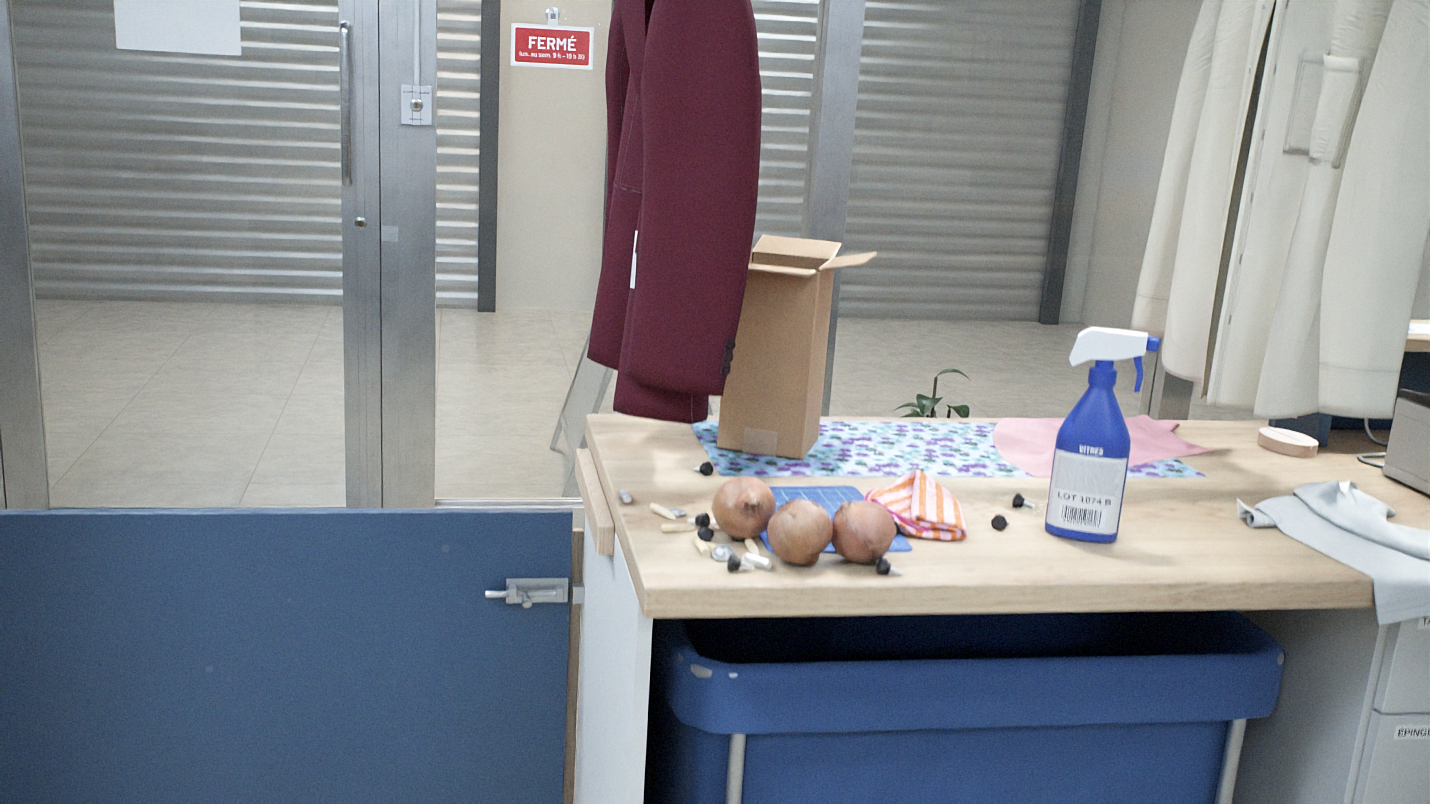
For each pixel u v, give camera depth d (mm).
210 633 2032
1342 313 1759
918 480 1700
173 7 3413
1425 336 2120
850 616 2124
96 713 2037
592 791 1947
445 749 2149
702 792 1666
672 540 1578
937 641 2159
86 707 2032
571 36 3607
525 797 2196
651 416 1682
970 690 1632
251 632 2042
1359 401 1749
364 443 3785
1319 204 1801
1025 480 1889
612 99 1936
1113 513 1640
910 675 1614
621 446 1939
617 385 1697
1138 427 2140
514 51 3593
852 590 1479
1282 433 2143
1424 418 1923
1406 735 1688
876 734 1662
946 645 2164
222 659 2046
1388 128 1686
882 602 1490
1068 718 1667
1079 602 1531
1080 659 1659
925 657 2162
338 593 2048
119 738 2054
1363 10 1732
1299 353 1853
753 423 1920
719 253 1590
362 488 3820
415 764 2148
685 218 1579
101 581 1983
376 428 3779
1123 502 1816
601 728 1838
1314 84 1828
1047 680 1646
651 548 1549
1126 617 2093
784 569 1509
